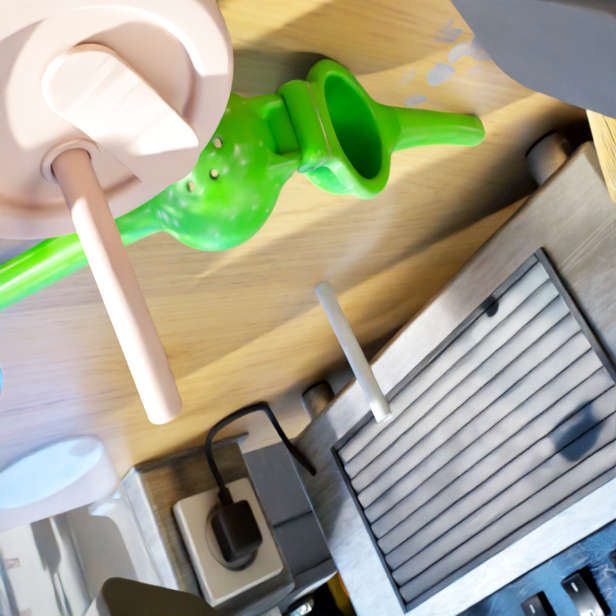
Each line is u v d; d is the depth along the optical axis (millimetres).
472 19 102
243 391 676
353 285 613
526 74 106
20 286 346
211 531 689
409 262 636
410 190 529
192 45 185
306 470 744
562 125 576
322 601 2710
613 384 522
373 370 674
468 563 612
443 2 381
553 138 567
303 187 451
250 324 569
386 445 667
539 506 566
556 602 563
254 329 580
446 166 528
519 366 568
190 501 688
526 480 571
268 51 343
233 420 704
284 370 688
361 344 743
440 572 635
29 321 416
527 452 569
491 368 586
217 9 183
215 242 322
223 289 502
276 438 852
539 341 555
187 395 616
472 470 604
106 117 189
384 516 672
